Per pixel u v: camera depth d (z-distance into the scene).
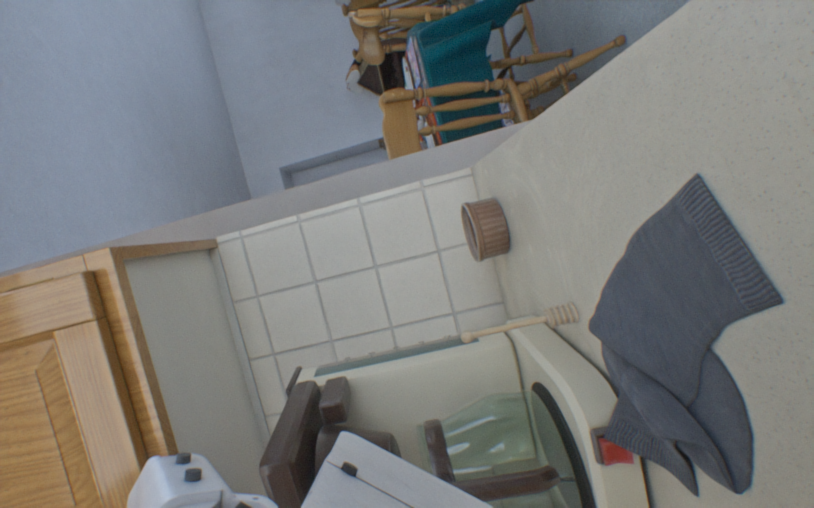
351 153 4.655
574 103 0.302
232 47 4.350
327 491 0.088
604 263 0.319
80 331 0.468
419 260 0.725
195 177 3.239
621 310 0.279
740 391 0.211
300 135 4.332
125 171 2.361
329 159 4.669
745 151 0.173
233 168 4.138
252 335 0.776
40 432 0.488
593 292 0.351
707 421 0.239
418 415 0.532
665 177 0.225
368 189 0.735
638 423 0.313
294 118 4.326
